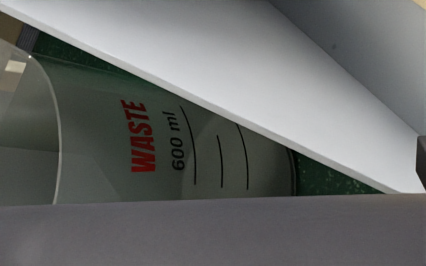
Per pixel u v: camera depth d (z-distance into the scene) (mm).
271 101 344
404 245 61
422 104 388
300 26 449
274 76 371
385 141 362
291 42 422
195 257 61
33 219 66
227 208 67
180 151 400
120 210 68
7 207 71
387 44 406
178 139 401
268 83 360
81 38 315
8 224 66
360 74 416
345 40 425
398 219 64
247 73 359
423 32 392
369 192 412
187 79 326
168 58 336
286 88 364
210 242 62
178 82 320
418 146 185
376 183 323
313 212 66
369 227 63
